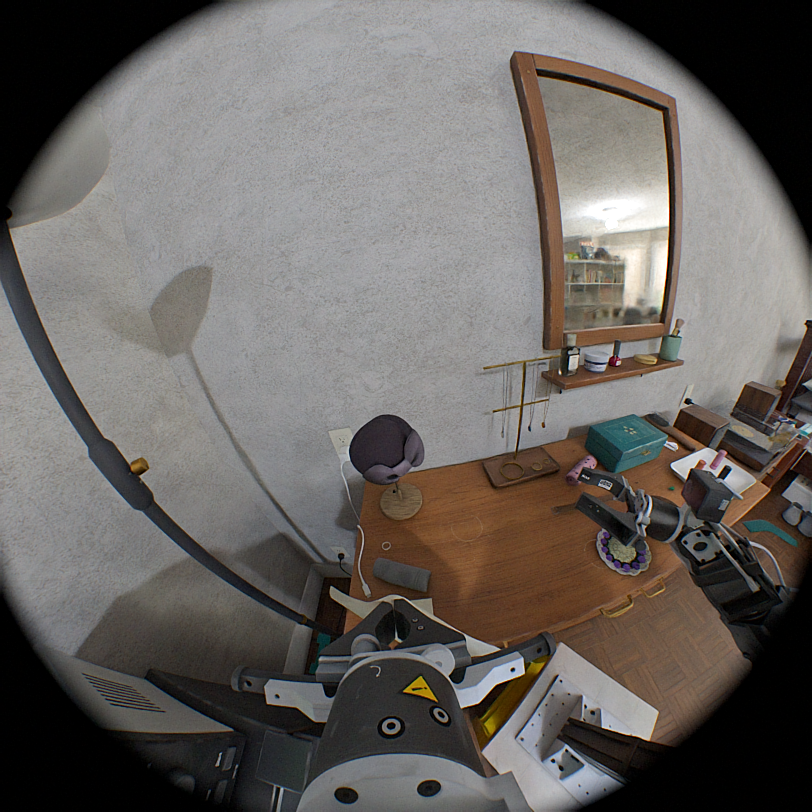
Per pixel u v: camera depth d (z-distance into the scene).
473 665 0.067
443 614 0.292
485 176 0.319
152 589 0.285
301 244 0.384
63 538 0.151
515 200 0.340
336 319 0.464
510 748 0.181
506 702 0.375
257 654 0.473
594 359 0.434
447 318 0.468
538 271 0.411
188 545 0.243
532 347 0.497
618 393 0.559
